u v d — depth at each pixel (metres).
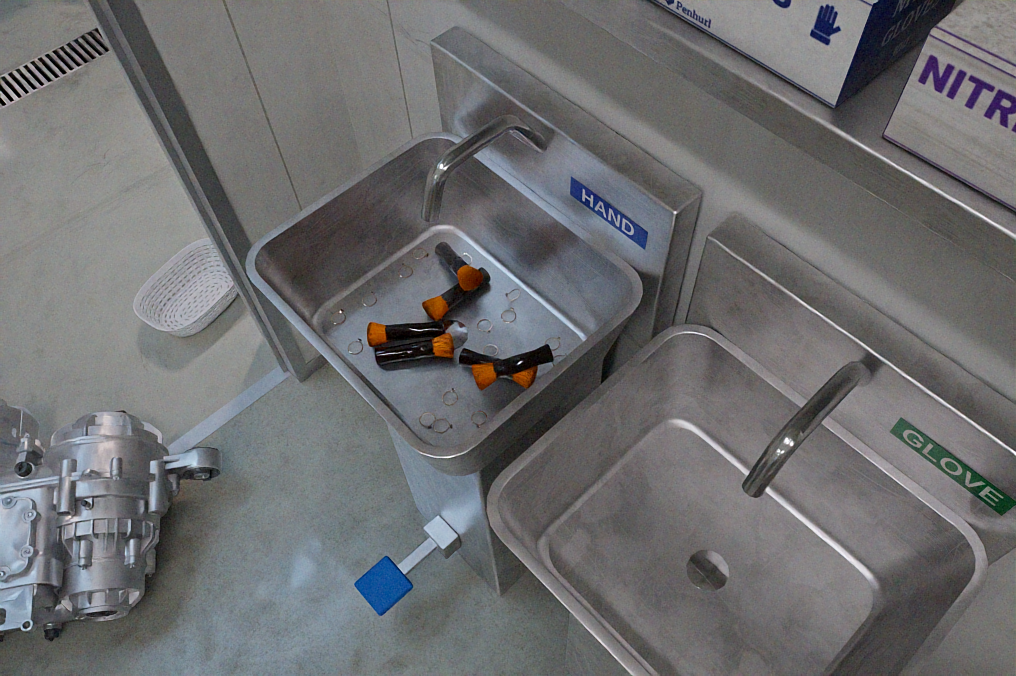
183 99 1.243
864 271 0.773
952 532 0.802
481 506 1.228
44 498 1.514
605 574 0.920
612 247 0.987
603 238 0.990
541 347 1.026
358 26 1.257
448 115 1.098
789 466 0.929
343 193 1.062
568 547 0.938
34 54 2.605
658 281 0.956
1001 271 0.464
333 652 1.587
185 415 1.880
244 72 1.290
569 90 0.950
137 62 1.152
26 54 2.606
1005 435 0.705
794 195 0.781
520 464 0.846
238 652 1.592
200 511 1.752
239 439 1.842
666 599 0.903
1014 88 0.410
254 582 1.666
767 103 0.519
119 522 1.540
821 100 0.503
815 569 0.915
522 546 0.799
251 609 1.637
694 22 0.544
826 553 0.925
